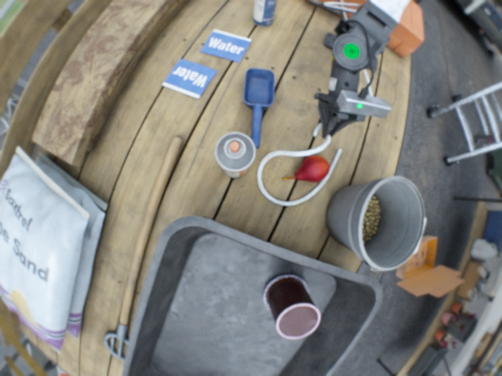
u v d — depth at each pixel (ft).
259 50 1.703
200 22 1.713
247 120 1.676
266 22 1.642
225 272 1.614
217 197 1.652
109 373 1.554
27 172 1.120
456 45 3.981
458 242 3.690
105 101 1.392
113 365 1.564
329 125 1.218
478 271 2.335
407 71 1.728
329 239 1.652
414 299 3.624
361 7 0.725
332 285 1.618
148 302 1.148
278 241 1.644
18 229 0.955
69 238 1.107
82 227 1.187
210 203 1.650
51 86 1.429
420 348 2.701
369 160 1.678
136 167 1.651
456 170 3.759
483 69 4.004
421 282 2.960
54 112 1.285
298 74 1.700
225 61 1.692
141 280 1.618
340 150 1.643
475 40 4.097
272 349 1.588
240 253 1.621
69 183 1.511
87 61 1.304
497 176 3.277
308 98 1.692
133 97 1.676
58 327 1.063
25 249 0.950
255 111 1.526
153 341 1.484
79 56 1.306
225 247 1.621
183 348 1.578
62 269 1.067
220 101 1.679
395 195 1.305
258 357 1.583
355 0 1.376
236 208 1.653
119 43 1.311
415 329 3.588
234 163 1.069
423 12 3.997
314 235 1.648
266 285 1.613
